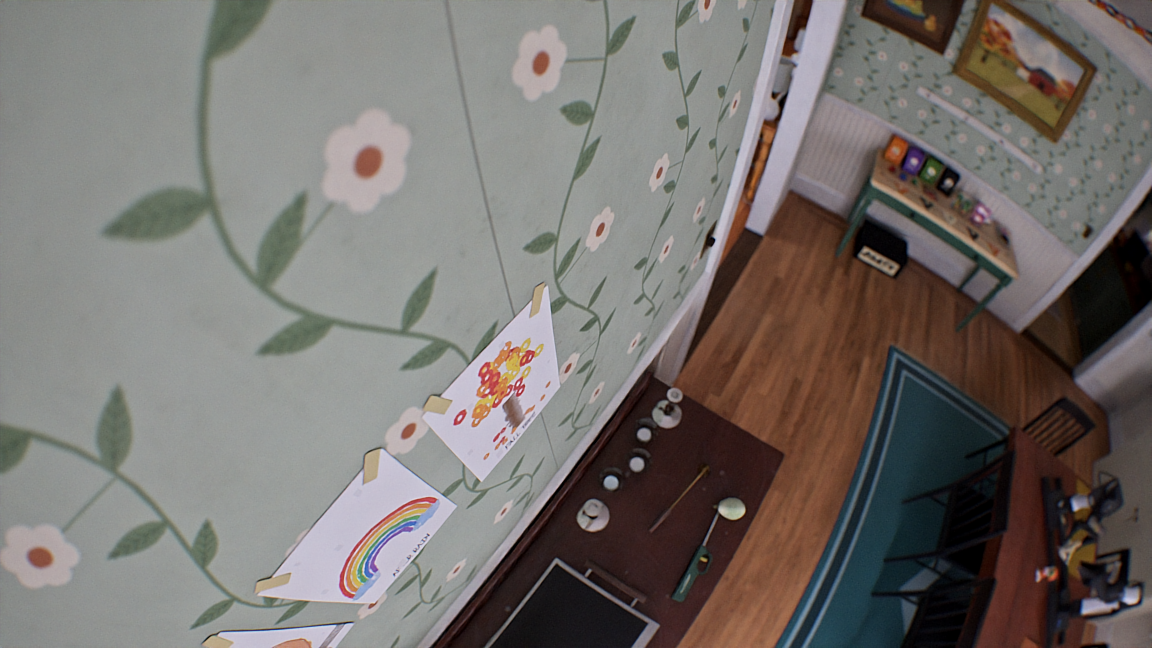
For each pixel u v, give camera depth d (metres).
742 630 1.585
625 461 1.152
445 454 0.497
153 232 0.120
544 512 1.016
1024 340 2.467
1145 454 1.149
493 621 0.904
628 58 0.389
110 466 0.123
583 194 0.471
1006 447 1.588
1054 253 1.896
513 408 0.609
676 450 1.169
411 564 0.561
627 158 0.516
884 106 2.266
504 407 0.580
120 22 0.056
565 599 0.902
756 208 2.816
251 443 0.227
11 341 0.055
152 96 0.090
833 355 2.399
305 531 0.314
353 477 0.352
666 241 0.860
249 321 0.195
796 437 2.117
